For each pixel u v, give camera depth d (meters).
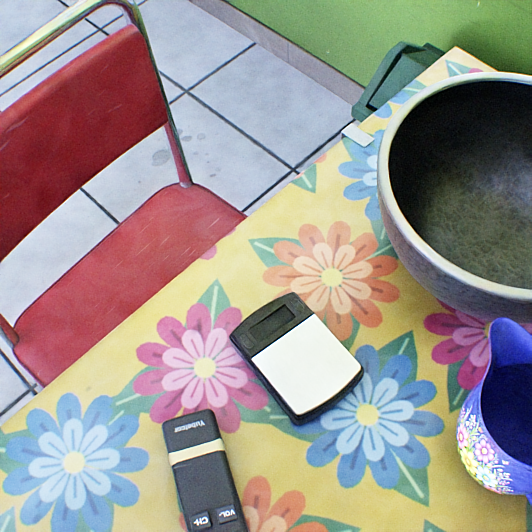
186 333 0.666
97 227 1.656
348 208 0.731
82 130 0.875
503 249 0.687
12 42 2.029
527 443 0.589
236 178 1.709
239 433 0.613
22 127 0.801
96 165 0.925
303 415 0.599
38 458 0.609
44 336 1.001
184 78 1.900
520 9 1.222
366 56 1.649
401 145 0.667
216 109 1.832
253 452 0.603
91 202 1.695
